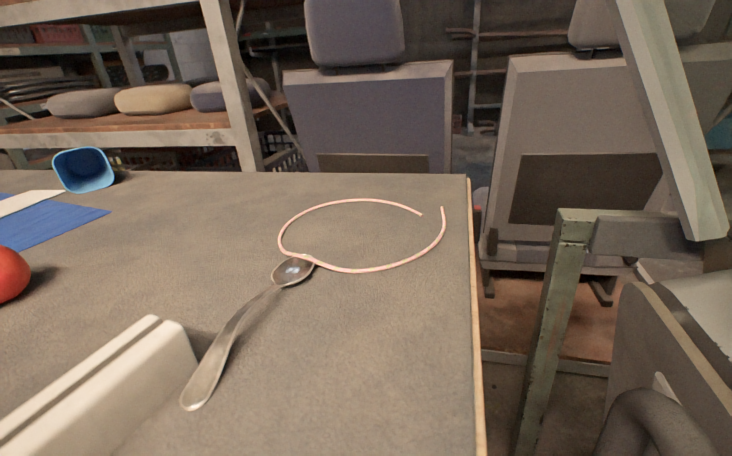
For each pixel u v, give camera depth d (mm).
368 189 447
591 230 501
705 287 377
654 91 364
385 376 194
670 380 355
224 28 861
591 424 1006
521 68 820
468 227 342
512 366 1201
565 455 939
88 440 156
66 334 245
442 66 873
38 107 2343
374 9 788
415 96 906
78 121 1241
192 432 173
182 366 198
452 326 224
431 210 378
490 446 973
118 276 307
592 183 974
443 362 199
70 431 149
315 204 416
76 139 1147
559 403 1070
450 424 167
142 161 1702
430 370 195
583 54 805
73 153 575
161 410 185
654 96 366
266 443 166
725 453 280
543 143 925
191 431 174
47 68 2617
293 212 400
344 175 502
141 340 185
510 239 1182
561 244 521
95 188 529
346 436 166
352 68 949
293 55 4539
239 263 311
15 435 146
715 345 321
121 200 479
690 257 470
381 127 995
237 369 206
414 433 164
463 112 4363
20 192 547
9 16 996
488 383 1150
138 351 179
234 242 347
